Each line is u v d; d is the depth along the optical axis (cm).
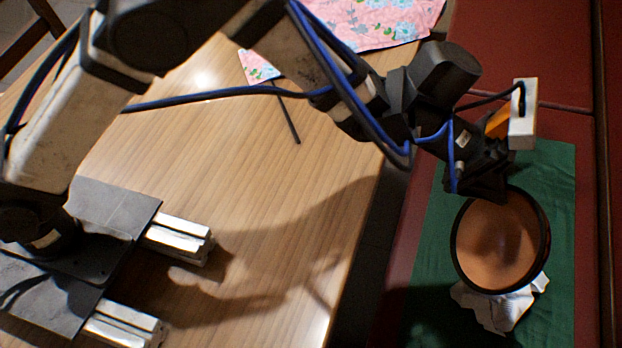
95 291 54.5
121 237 57.6
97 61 36.9
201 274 60.0
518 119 48.9
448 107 53.0
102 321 53.0
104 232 58.2
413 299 85.6
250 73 82.1
